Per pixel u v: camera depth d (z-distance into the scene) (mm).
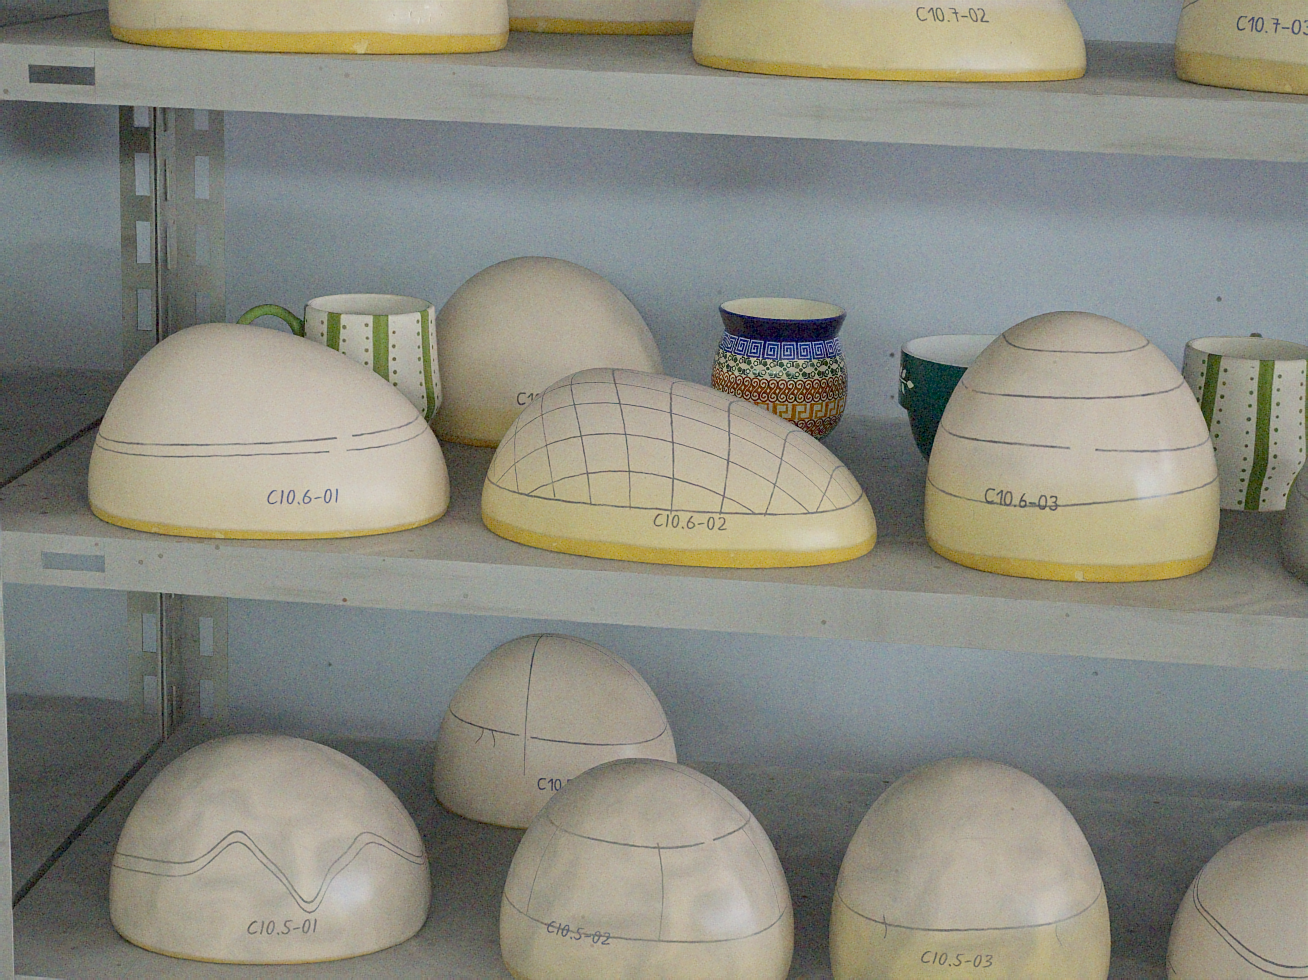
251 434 1394
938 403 1566
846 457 1649
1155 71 1437
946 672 1931
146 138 1792
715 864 1443
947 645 1351
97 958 1491
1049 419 1366
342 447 1405
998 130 1282
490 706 1715
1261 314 1837
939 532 1410
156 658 1888
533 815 1705
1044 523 1367
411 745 1866
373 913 1503
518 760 1702
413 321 1564
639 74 1296
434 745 1868
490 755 1708
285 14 1328
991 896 1426
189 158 1792
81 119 1904
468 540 1415
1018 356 1387
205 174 1903
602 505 1384
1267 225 1821
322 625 1981
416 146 1879
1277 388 1516
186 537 1399
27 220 1928
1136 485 1366
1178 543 1382
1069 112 1276
